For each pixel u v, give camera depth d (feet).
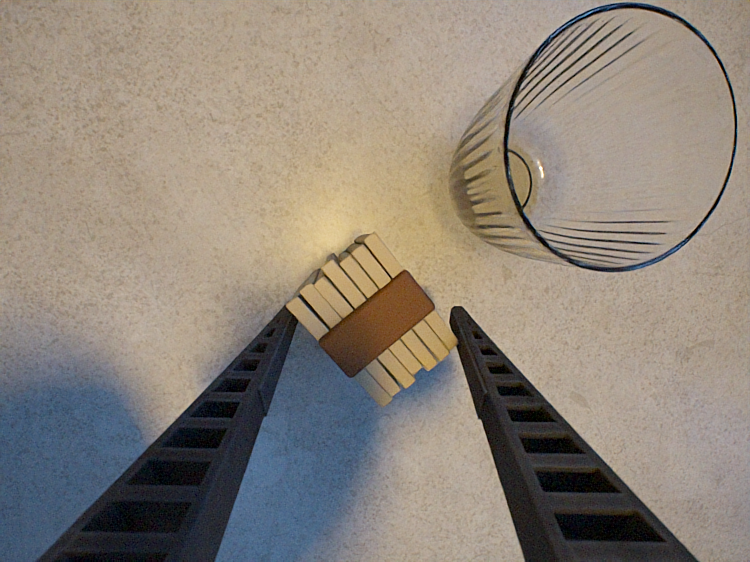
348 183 0.574
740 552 0.797
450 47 0.568
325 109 0.554
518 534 0.243
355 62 0.551
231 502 0.259
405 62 0.561
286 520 0.636
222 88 0.531
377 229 0.590
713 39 0.627
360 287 0.383
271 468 0.620
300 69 0.542
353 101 0.558
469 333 0.393
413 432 0.648
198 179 0.543
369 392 0.398
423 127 0.579
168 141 0.530
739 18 0.629
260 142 0.548
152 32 0.509
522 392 0.321
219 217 0.554
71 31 0.495
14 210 0.514
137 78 0.514
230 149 0.543
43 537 0.581
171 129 0.529
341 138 0.563
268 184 0.557
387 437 0.642
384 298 0.380
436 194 0.596
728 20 0.627
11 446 0.556
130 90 0.515
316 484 0.635
